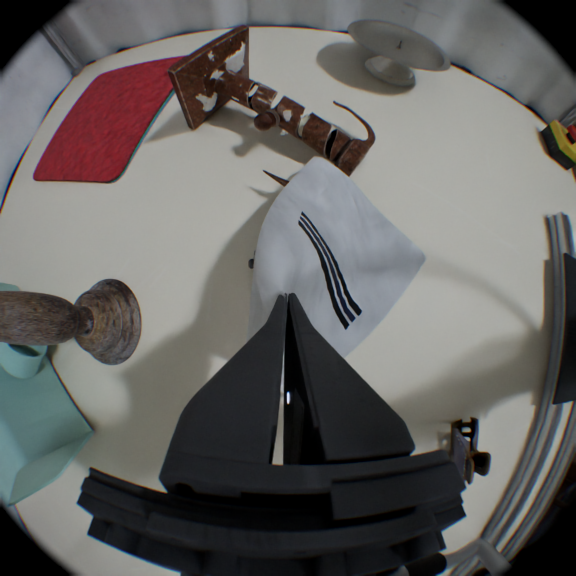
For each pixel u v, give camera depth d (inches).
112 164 9.75
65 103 11.39
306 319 3.55
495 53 7.71
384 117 9.91
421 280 8.89
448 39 8.92
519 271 8.80
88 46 10.11
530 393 8.00
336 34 11.08
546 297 8.58
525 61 6.65
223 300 8.98
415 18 8.23
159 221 9.46
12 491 3.28
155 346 8.82
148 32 10.72
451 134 9.78
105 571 6.49
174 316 8.95
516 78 8.69
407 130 9.80
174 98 10.45
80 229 9.60
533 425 7.71
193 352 8.77
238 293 9.00
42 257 9.53
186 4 8.86
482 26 6.33
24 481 4.13
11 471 3.19
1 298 3.51
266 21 11.12
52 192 10.06
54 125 11.05
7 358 5.23
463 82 10.47
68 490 7.74
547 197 9.29
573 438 6.34
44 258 9.51
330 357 2.79
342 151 8.26
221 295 9.00
